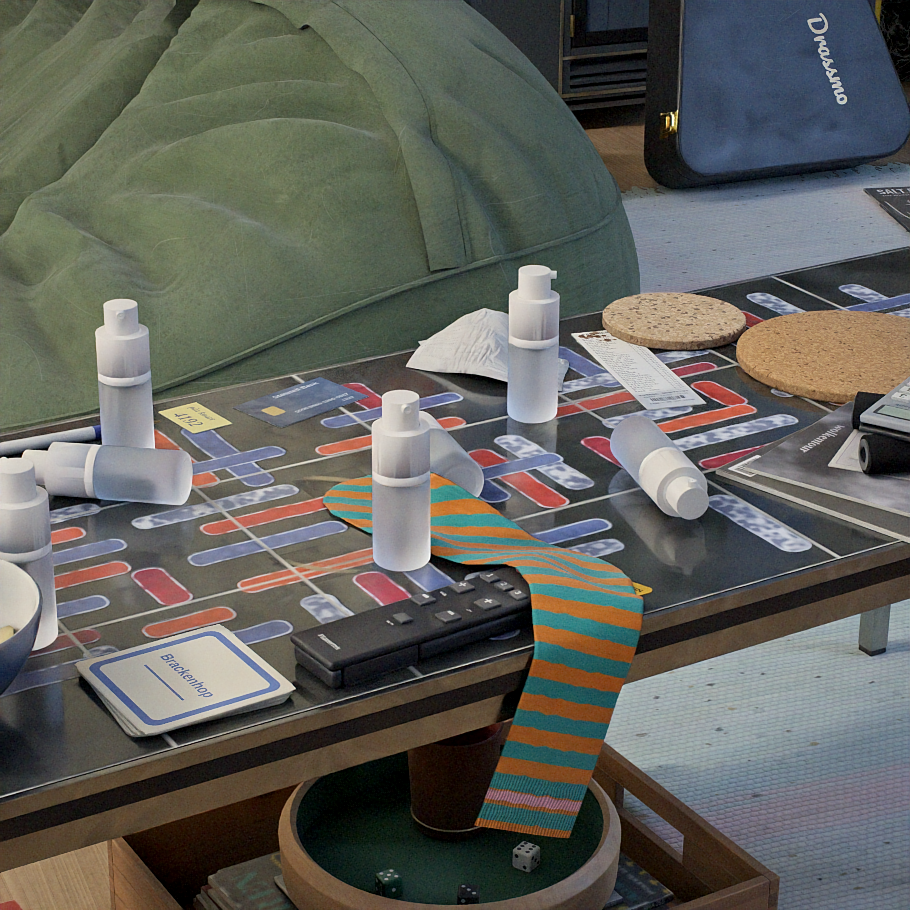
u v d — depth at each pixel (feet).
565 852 5.585
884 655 7.033
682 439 5.279
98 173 7.567
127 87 7.995
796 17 11.455
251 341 6.988
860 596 4.776
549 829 4.484
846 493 4.946
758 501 4.962
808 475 5.034
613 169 12.002
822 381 5.528
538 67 12.307
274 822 5.825
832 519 4.878
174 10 8.214
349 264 7.191
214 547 4.741
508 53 8.033
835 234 10.941
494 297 7.417
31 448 5.194
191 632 4.352
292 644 4.351
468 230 7.386
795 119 11.430
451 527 4.810
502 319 5.689
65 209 7.499
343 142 7.383
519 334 5.277
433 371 5.671
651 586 4.583
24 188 7.820
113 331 5.027
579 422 5.371
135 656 4.263
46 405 6.755
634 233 10.934
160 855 5.673
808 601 4.681
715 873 5.637
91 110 7.937
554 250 7.585
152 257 7.265
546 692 4.365
